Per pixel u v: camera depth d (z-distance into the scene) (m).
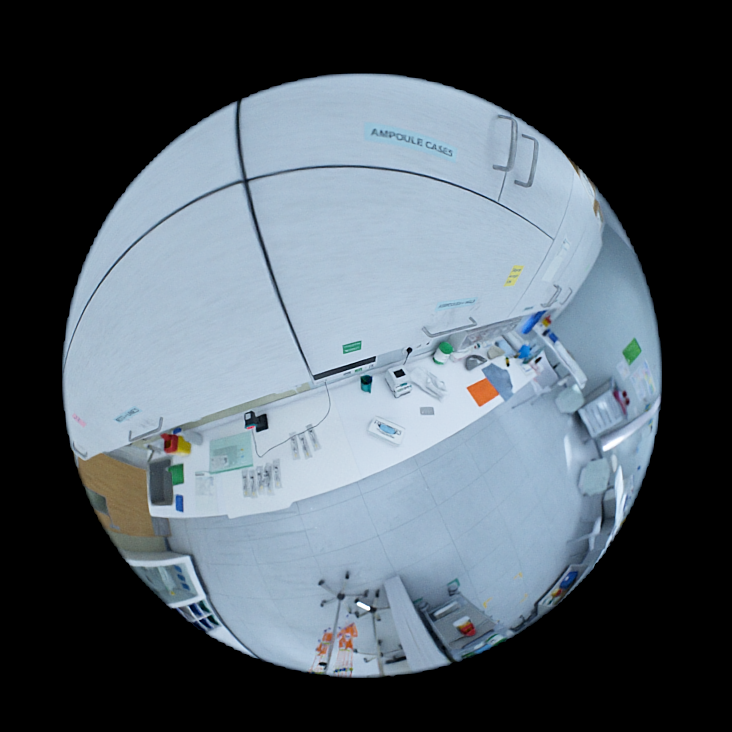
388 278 0.260
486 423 1.856
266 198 0.113
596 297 1.087
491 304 0.432
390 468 1.617
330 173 0.113
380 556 1.130
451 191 0.153
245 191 0.097
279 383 0.353
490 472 1.522
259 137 0.051
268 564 1.000
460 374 1.189
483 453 1.653
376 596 0.829
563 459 1.433
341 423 0.985
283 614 0.642
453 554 1.077
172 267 0.106
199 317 0.169
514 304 0.486
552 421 1.789
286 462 0.847
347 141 0.084
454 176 0.132
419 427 0.973
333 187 0.128
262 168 0.084
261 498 0.725
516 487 1.376
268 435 0.926
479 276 0.318
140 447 0.711
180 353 0.189
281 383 0.355
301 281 0.213
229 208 0.097
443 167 0.120
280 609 0.681
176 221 0.073
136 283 0.084
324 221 0.158
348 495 1.468
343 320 0.301
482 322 0.504
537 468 1.453
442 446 1.729
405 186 0.142
